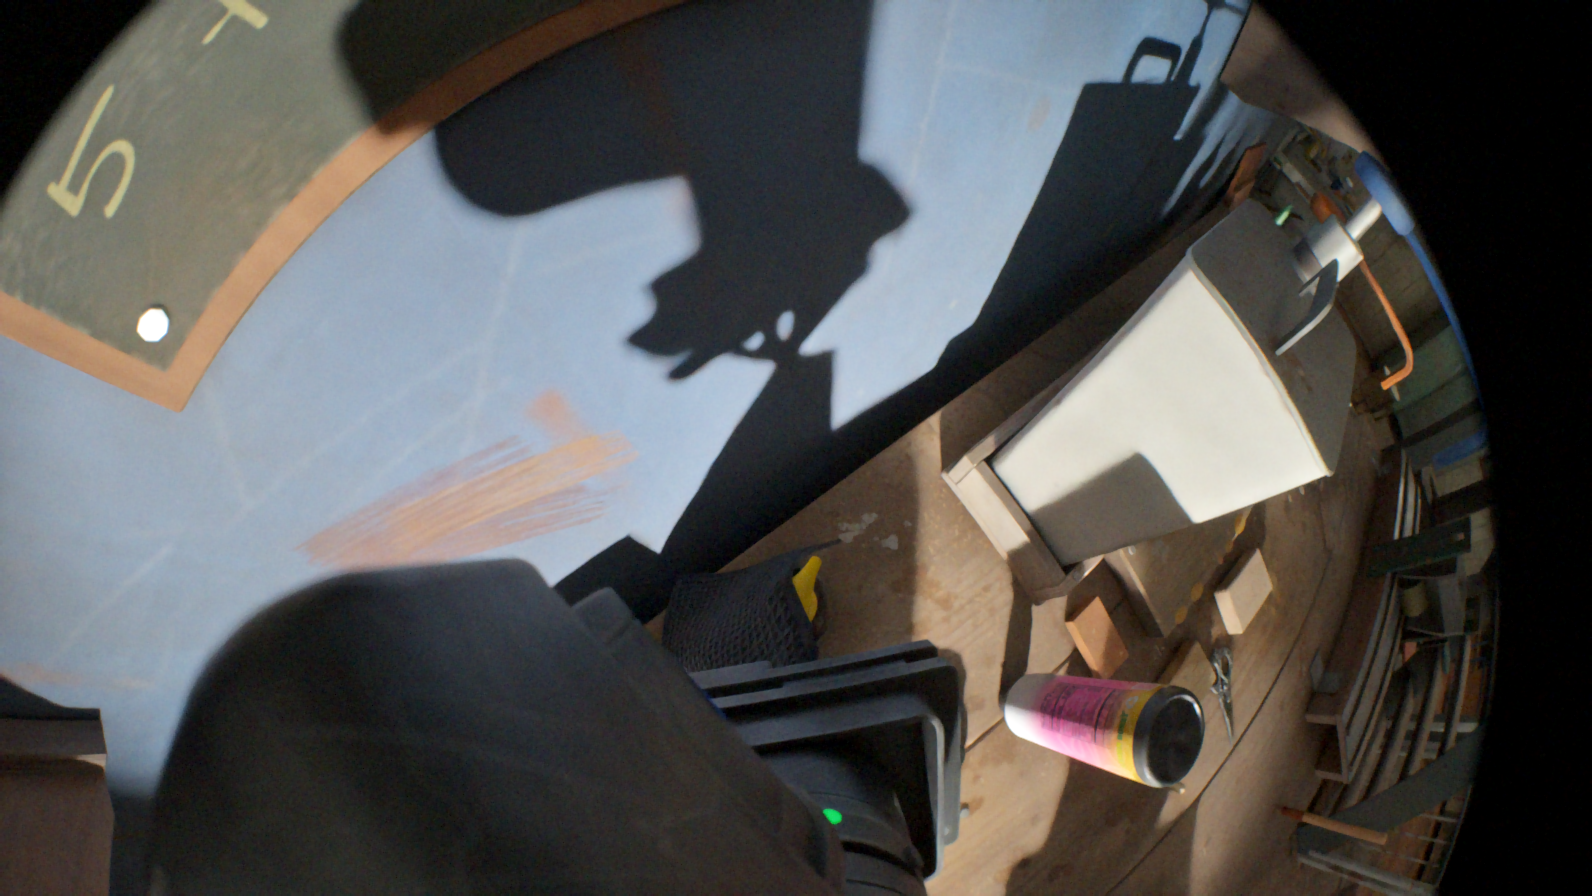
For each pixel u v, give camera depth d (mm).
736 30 68
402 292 93
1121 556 323
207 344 58
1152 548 315
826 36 76
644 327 165
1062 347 380
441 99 52
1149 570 313
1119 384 169
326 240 67
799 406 317
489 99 62
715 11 61
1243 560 299
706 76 80
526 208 95
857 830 84
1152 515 193
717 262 153
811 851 52
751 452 340
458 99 54
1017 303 383
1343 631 236
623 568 389
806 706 131
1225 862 262
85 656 70
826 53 82
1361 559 233
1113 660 325
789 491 497
